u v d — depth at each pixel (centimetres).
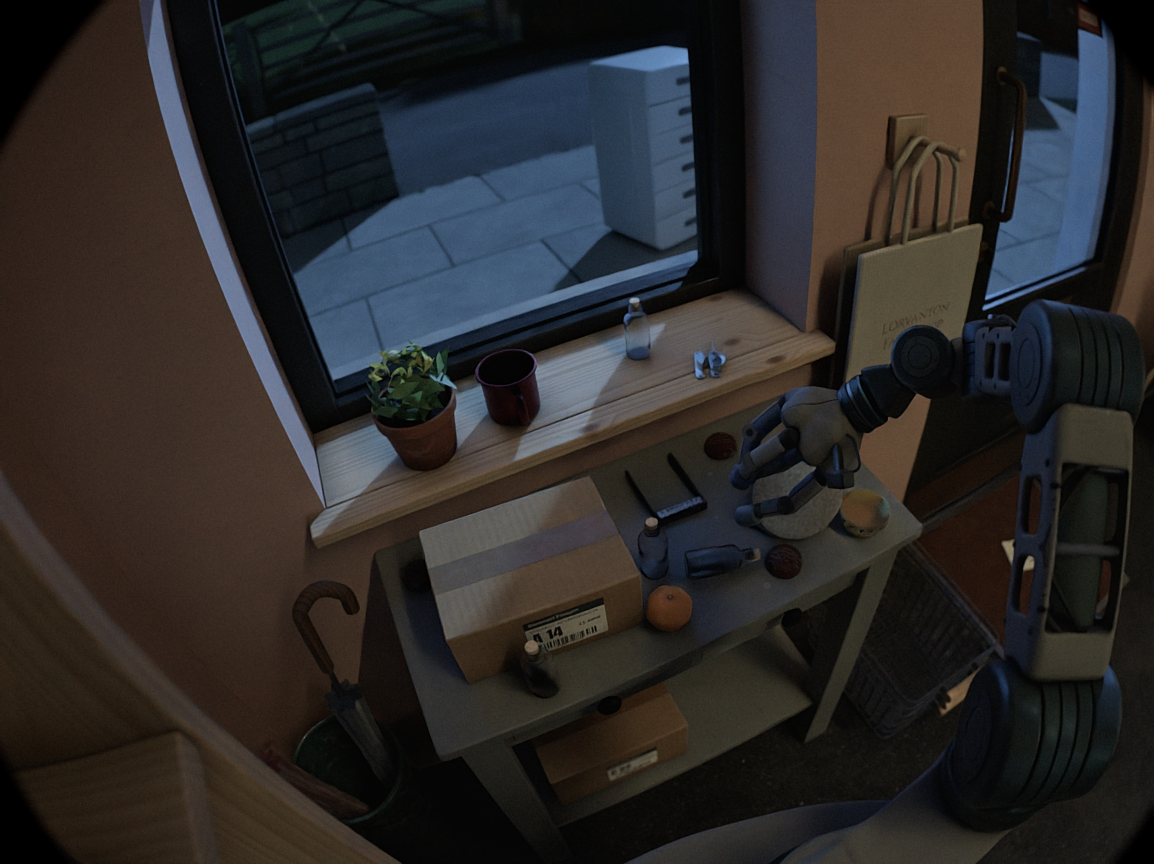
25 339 58.5
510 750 91.2
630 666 84.6
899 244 97.9
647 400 103.2
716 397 105.5
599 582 81.2
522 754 132.6
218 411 77.6
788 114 91.8
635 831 136.1
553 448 98.1
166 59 56.6
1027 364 41.7
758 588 90.9
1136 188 139.0
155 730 25.3
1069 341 37.3
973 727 41.0
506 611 79.4
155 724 25.1
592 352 113.3
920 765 136.5
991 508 186.9
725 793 140.2
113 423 71.1
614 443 109.7
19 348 58.6
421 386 88.2
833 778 138.7
